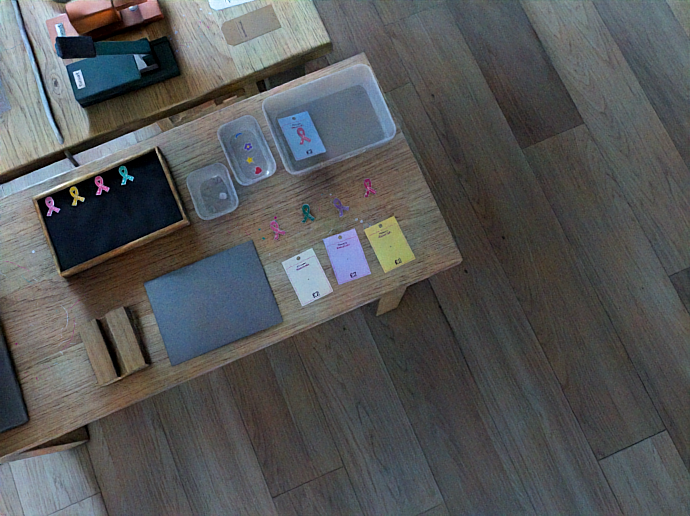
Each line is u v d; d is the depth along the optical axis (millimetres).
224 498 1613
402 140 1012
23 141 1024
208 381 1675
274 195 997
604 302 1699
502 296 1708
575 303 1701
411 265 969
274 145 1014
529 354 1674
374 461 1625
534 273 1720
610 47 1854
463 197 1768
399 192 994
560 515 1590
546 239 1739
